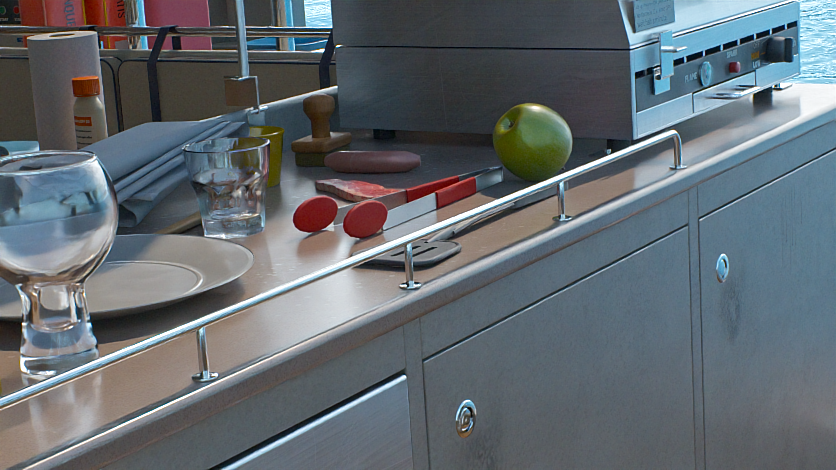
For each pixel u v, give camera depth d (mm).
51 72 2996
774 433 2132
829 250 2255
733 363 2005
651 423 1825
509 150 1788
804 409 2217
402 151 1917
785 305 2134
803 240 2172
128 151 1728
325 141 1982
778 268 2105
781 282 2117
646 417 1813
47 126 3025
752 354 2053
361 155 1922
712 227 1926
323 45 5743
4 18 5984
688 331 1890
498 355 1540
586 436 1698
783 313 2130
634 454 1794
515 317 1562
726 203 1968
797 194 2143
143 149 1741
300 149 1991
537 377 1605
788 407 2167
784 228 2113
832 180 2247
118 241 1575
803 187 2159
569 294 1647
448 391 1472
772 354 2108
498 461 1553
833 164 2246
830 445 2312
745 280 2018
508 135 1786
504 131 1795
